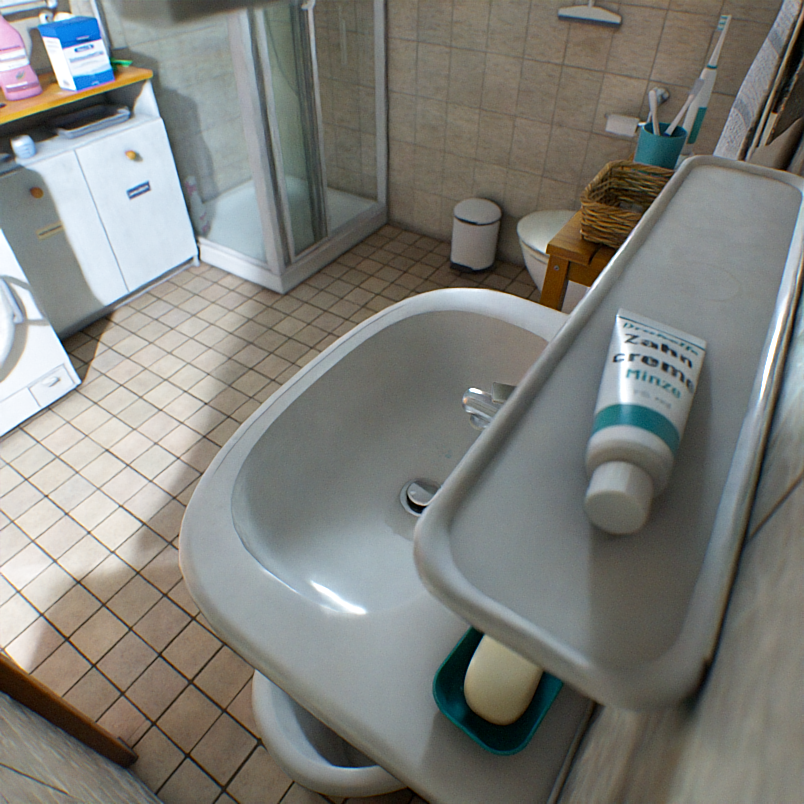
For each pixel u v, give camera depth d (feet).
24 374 5.590
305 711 3.133
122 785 2.928
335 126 8.552
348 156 8.760
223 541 1.710
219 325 7.071
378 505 2.346
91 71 5.720
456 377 2.766
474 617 0.700
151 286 7.671
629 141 6.331
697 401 0.990
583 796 0.981
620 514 0.737
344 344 2.400
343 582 2.069
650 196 2.909
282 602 1.570
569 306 5.900
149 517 5.013
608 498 0.730
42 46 6.120
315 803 3.474
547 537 0.791
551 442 0.920
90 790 2.175
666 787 0.591
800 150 3.378
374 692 1.397
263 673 1.515
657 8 5.424
